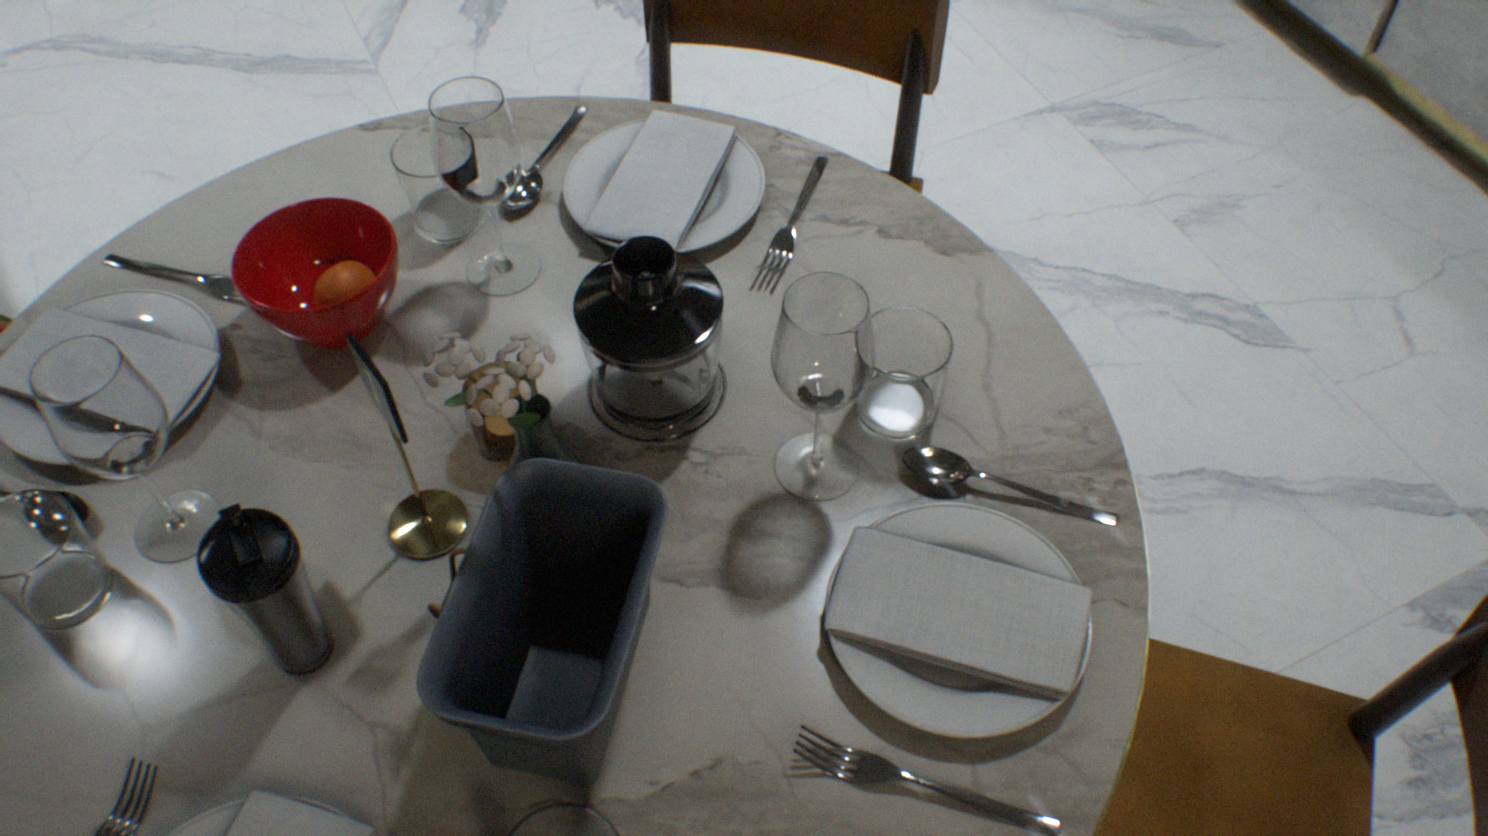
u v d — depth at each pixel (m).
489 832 0.917
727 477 1.108
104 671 0.998
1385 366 2.155
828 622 0.988
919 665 0.988
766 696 0.981
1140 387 2.131
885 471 1.111
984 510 1.059
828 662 0.998
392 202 1.328
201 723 0.970
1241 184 2.439
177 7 2.832
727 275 1.258
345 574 1.051
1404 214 2.385
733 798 0.931
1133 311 2.238
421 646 1.009
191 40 2.755
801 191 1.323
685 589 1.040
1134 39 2.725
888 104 2.595
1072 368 1.181
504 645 0.944
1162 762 1.233
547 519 0.981
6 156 2.525
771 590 1.038
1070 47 2.709
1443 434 2.065
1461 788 1.698
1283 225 2.369
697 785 0.937
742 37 1.708
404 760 0.951
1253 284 2.276
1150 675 1.290
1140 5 2.801
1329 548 1.933
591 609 1.024
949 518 1.057
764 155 1.368
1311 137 2.523
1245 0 2.811
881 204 1.319
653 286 1.029
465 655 0.883
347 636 1.015
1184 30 2.744
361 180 1.350
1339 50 2.663
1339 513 1.972
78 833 0.917
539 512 0.973
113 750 0.957
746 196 1.301
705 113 1.413
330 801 0.932
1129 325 2.217
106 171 2.493
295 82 2.659
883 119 2.566
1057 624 0.984
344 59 2.706
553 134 1.393
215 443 1.136
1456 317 2.223
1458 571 1.906
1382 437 2.062
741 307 1.232
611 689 0.834
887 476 1.107
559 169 1.357
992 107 2.587
